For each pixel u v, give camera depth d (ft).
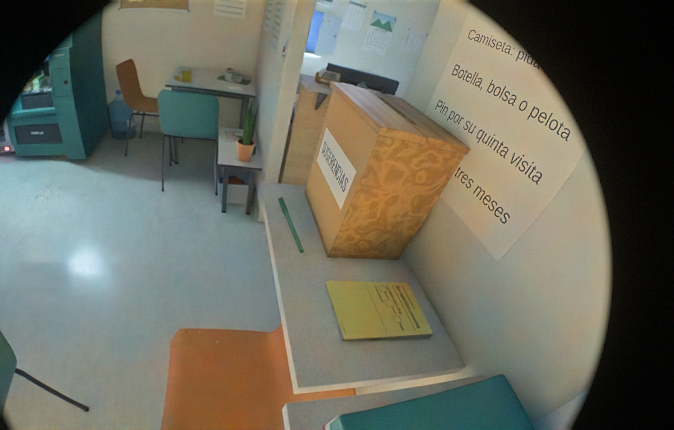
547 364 0.868
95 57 7.223
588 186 0.727
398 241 1.535
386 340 1.237
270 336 3.485
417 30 8.744
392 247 1.564
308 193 1.878
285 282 1.349
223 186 6.909
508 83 0.984
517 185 0.997
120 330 4.661
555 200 0.855
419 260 1.565
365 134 1.160
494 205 1.102
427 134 1.107
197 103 6.144
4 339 2.155
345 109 1.344
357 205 1.302
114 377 4.114
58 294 4.820
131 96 7.804
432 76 1.422
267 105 6.583
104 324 4.662
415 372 1.152
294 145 6.183
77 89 6.561
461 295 1.276
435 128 1.230
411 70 9.812
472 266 1.218
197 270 5.943
